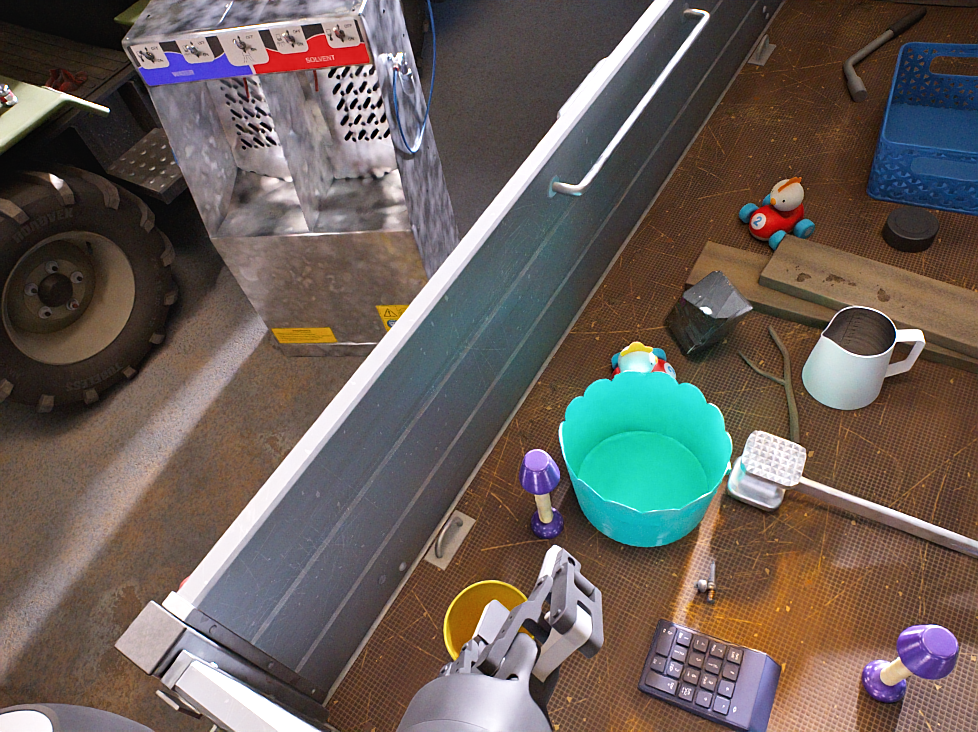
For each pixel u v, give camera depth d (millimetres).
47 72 1957
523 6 2720
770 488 861
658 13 961
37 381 1677
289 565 667
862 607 790
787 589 815
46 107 1478
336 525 718
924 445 887
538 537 898
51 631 1533
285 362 1872
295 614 707
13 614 1572
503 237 800
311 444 645
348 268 1569
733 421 949
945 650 605
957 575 793
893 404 926
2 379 1601
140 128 2066
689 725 751
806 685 755
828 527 848
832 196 1154
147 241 1797
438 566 895
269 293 1670
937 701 727
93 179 1659
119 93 1973
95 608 1549
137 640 546
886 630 773
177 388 1880
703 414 858
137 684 1436
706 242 1112
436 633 850
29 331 1742
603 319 1083
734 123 1295
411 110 1460
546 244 907
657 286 1104
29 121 1458
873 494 862
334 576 746
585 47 2492
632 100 981
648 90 1019
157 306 1892
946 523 828
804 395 955
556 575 387
